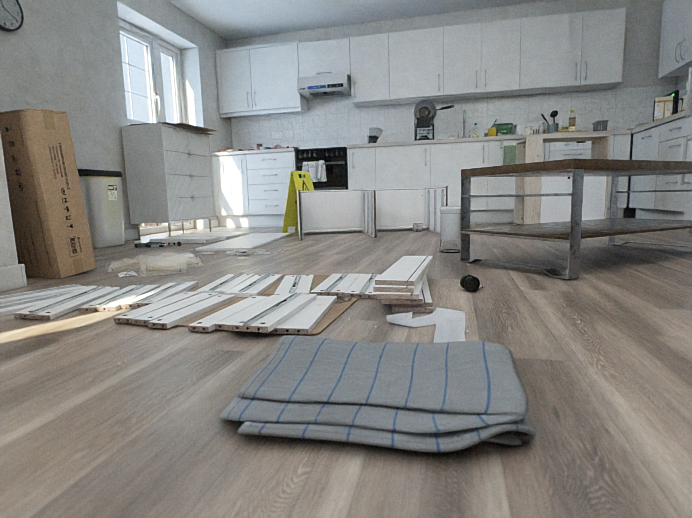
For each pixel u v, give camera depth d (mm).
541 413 663
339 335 1071
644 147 4053
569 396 715
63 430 652
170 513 472
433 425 581
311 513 467
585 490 488
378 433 583
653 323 1086
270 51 5297
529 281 1646
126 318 1213
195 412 699
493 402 595
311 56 5192
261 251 2818
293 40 5528
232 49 5404
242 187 5374
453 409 603
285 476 531
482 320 1160
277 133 5744
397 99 5082
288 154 5172
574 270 1641
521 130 5042
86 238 2139
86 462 569
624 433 600
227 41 5731
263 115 5764
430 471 532
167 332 1135
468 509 465
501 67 4733
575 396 714
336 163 5020
